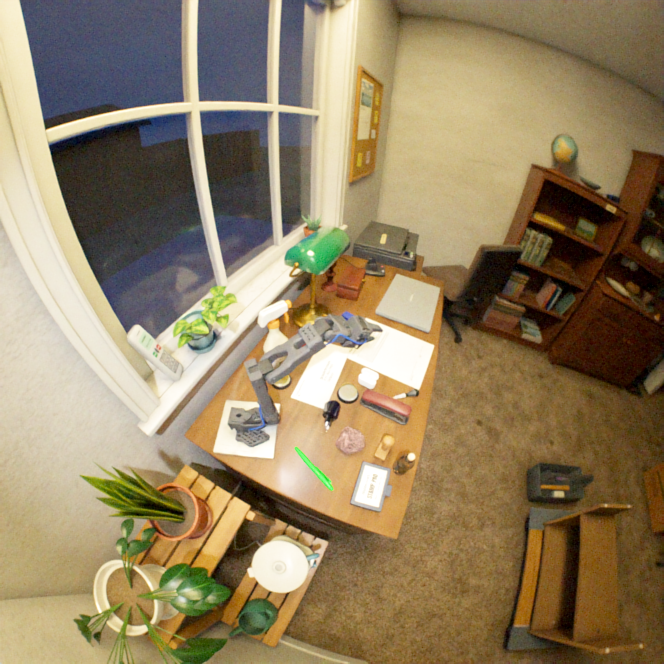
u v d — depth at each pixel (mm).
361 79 864
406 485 525
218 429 606
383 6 704
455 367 1759
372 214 1964
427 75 1208
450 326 2097
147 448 482
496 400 1536
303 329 471
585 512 572
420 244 2130
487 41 846
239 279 791
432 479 1164
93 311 298
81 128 210
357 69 813
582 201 1237
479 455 1252
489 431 1367
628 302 1149
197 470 704
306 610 673
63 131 184
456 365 1777
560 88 826
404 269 1350
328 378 753
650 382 1424
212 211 587
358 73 824
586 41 419
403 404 633
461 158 1530
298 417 655
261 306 759
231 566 798
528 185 1346
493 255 1333
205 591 253
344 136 935
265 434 579
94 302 358
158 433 500
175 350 607
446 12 754
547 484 1047
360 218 1659
